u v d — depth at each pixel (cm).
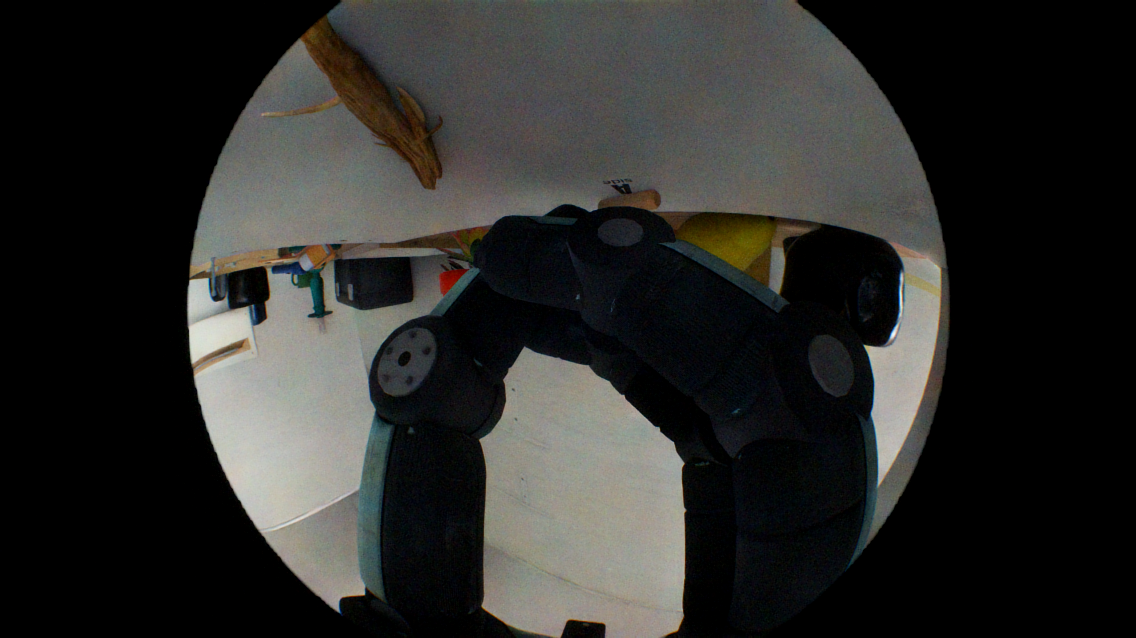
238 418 41.0
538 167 7.0
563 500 70.6
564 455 66.1
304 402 95.8
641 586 63.9
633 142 5.2
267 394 70.0
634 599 68.0
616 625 54.1
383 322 108.7
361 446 132.0
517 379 68.8
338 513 88.6
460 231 27.6
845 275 9.0
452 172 6.9
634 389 6.0
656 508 55.0
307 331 101.8
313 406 101.8
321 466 97.0
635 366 6.0
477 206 11.9
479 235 28.2
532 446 71.5
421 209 11.4
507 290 5.4
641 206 9.0
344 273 65.3
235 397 43.1
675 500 52.1
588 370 57.6
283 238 10.3
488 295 5.8
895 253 6.0
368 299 61.8
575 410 61.4
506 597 72.0
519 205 12.2
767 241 12.3
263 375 69.2
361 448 131.7
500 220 5.5
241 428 41.1
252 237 6.7
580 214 7.8
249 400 54.8
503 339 5.7
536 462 72.3
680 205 10.9
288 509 52.9
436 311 5.7
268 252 13.0
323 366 111.8
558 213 7.8
